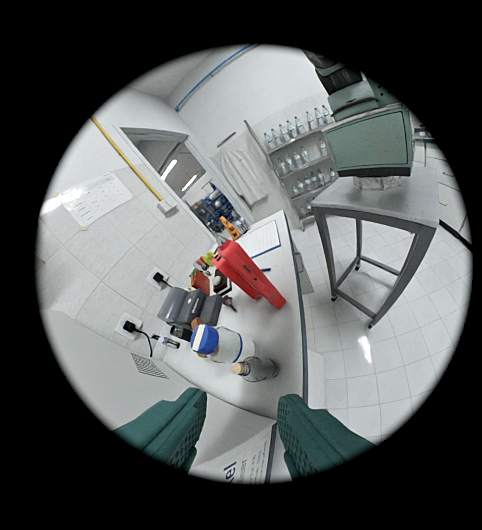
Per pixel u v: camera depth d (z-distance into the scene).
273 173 1.396
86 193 0.207
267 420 0.099
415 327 0.381
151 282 0.430
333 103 0.150
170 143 1.053
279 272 0.329
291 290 0.270
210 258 0.589
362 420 0.252
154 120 0.512
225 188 1.440
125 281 0.338
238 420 0.094
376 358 0.460
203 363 0.252
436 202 0.097
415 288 0.499
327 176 1.283
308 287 1.049
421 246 0.147
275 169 1.227
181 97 0.634
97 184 0.245
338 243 1.271
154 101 0.477
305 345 0.189
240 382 0.181
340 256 1.153
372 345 0.529
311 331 0.872
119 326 0.265
